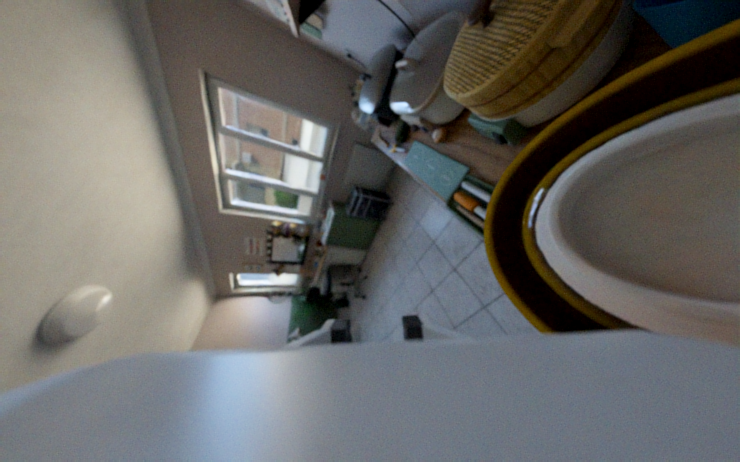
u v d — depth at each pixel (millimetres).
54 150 961
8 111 796
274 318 3419
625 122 99
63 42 932
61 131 976
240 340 2964
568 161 117
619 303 90
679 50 99
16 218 866
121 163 1322
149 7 1263
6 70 775
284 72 1646
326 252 2667
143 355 60
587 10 184
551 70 240
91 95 1083
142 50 1338
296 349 56
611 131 102
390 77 712
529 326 924
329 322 99
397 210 2309
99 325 1344
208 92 1694
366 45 1031
